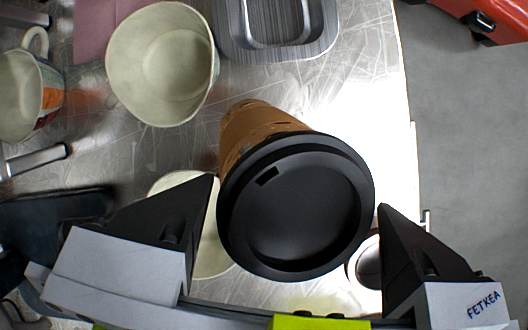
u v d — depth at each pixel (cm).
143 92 33.9
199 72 35.0
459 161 124.1
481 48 114.8
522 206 125.5
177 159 37.6
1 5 25.3
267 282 39.7
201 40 34.3
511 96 117.2
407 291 12.1
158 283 9.8
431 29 115.4
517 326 10.6
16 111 35.9
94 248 10.2
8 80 34.0
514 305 135.3
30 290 40.1
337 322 8.6
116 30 28.5
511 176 123.4
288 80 35.3
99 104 37.0
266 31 34.2
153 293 9.5
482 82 117.4
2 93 33.8
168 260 10.5
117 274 9.7
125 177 38.4
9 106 35.0
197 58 34.7
